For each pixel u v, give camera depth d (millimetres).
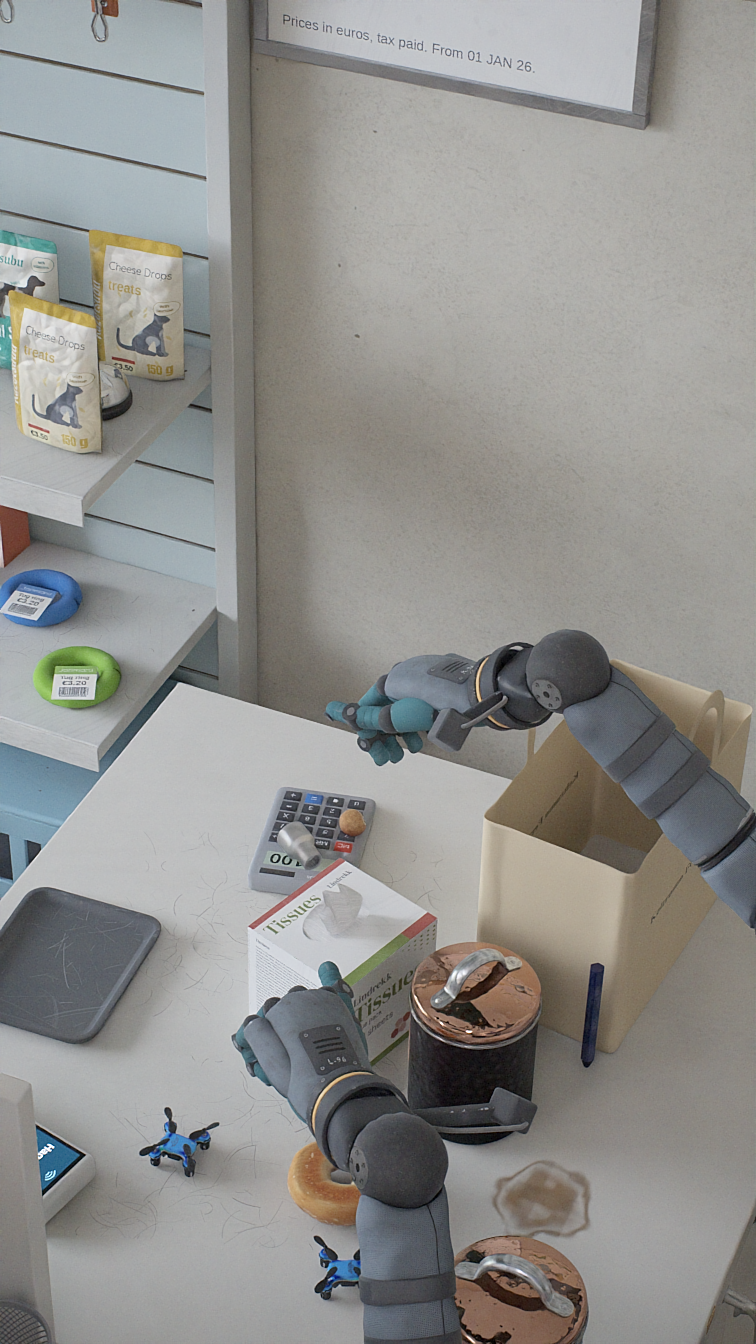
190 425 2898
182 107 2651
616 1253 1958
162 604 2998
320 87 2590
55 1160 1989
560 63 2448
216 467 2867
